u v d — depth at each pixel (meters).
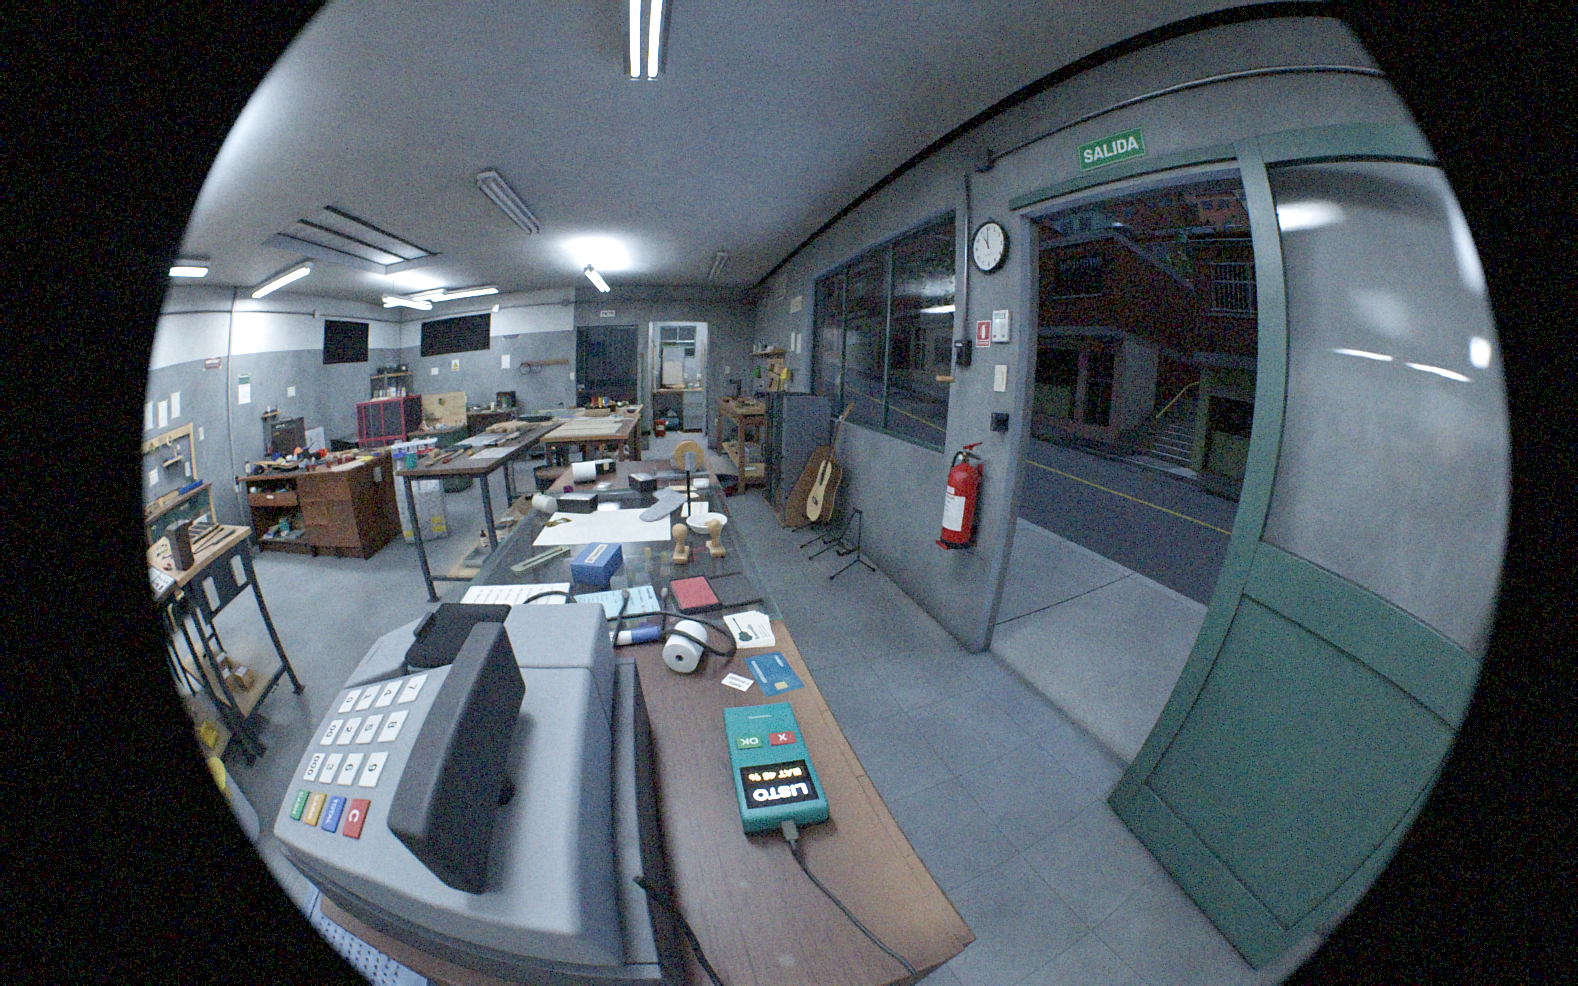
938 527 2.303
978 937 0.612
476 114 1.065
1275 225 0.501
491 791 0.122
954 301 2.051
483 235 2.715
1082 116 1.054
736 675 0.516
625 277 5.444
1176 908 0.451
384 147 0.875
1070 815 0.987
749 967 0.155
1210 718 0.719
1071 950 0.477
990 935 0.610
